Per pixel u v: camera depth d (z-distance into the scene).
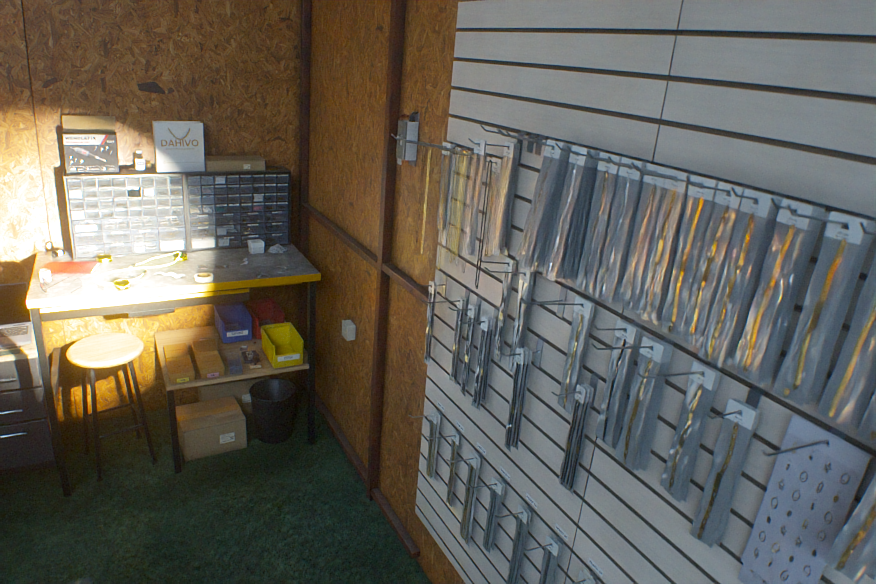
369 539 2.546
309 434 3.097
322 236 3.096
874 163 0.824
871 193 0.821
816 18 0.858
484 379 1.753
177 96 2.803
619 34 1.194
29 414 2.592
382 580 2.346
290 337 3.112
